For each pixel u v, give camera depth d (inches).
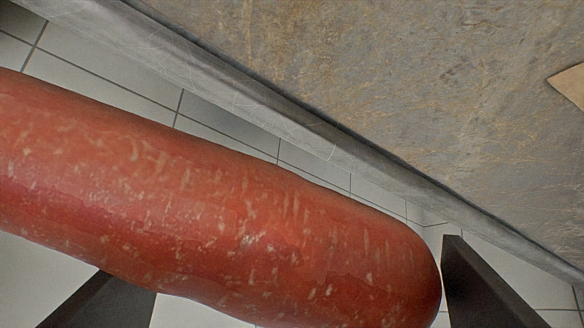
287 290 3.29
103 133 2.83
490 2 5.17
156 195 2.85
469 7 5.28
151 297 4.11
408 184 9.81
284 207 3.35
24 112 2.62
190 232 2.93
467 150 8.74
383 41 6.03
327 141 8.23
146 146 2.96
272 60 6.68
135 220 2.80
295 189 3.56
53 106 2.76
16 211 2.60
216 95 7.10
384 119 7.95
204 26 6.13
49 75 14.52
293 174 3.79
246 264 3.14
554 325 20.24
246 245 3.13
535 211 11.53
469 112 7.45
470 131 8.04
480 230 12.35
